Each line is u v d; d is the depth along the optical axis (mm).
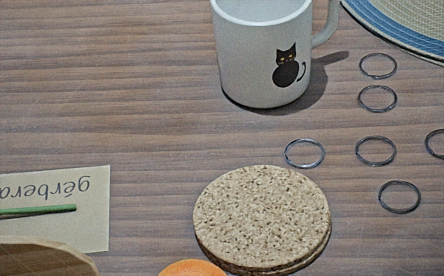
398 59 1003
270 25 904
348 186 895
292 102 971
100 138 953
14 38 1060
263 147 933
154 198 899
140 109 977
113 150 942
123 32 1056
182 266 783
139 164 928
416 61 1000
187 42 1039
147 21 1066
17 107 989
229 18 911
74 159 937
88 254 861
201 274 776
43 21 1076
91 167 928
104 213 890
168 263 849
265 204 870
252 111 966
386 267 833
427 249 843
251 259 831
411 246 846
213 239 848
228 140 942
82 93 997
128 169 924
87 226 881
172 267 786
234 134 947
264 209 867
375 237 855
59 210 891
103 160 934
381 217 869
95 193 906
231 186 886
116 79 1008
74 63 1028
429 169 903
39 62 1032
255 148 933
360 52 1013
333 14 978
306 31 932
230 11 977
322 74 995
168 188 906
